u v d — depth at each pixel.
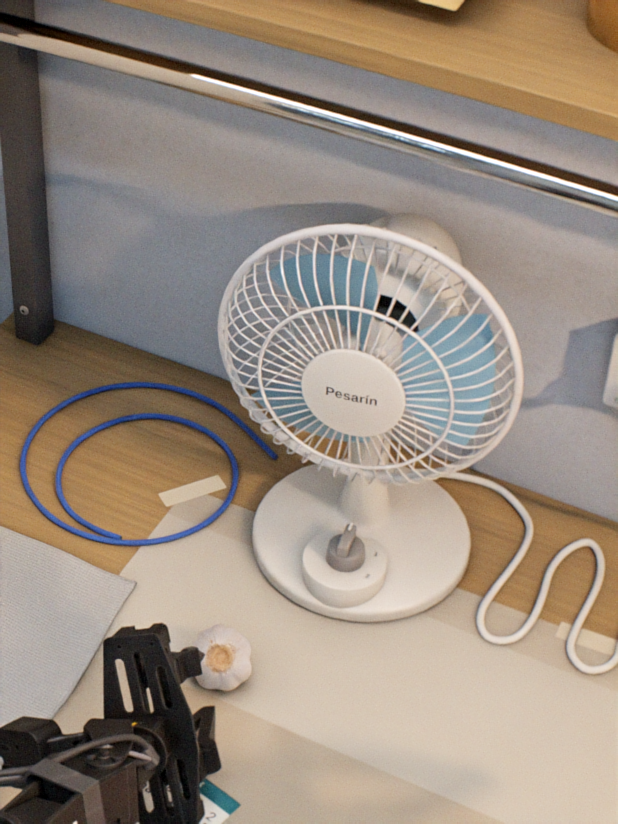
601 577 1.472
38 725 1.275
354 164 1.475
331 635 1.455
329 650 1.443
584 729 1.361
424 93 1.394
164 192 1.616
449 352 1.273
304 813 1.325
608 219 1.362
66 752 1.167
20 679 1.440
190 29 1.490
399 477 1.412
